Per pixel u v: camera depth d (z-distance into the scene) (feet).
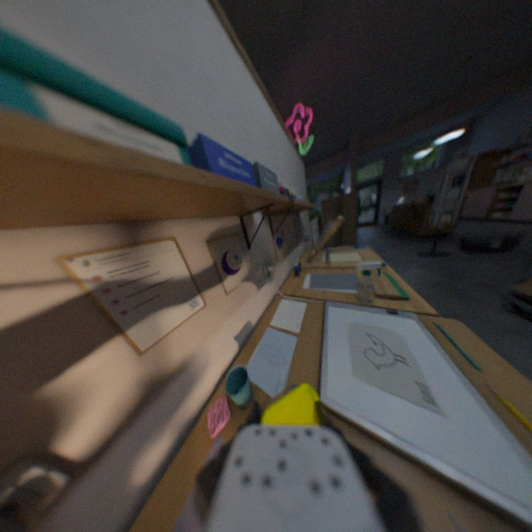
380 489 0.272
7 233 0.447
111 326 0.658
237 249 1.546
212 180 0.537
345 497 0.213
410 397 0.816
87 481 0.579
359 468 0.320
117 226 0.685
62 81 0.237
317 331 1.531
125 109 0.312
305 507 0.204
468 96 10.141
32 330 0.481
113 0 0.681
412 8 4.713
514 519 0.488
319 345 1.363
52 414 0.511
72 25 0.569
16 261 0.459
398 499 0.248
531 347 2.752
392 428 0.725
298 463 0.267
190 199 0.607
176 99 0.966
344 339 1.279
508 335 3.041
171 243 0.907
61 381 0.531
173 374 0.909
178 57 0.982
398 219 13.319
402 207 11.601
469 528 0.509
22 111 0.209
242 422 0.944
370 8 4.456
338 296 2.051
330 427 0.394
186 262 1.012
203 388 1.115
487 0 4.997
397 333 1.210
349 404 0.851
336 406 0.861
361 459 0.314
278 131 2.906
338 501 0.208
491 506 0.518
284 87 6.383
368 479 0.293
